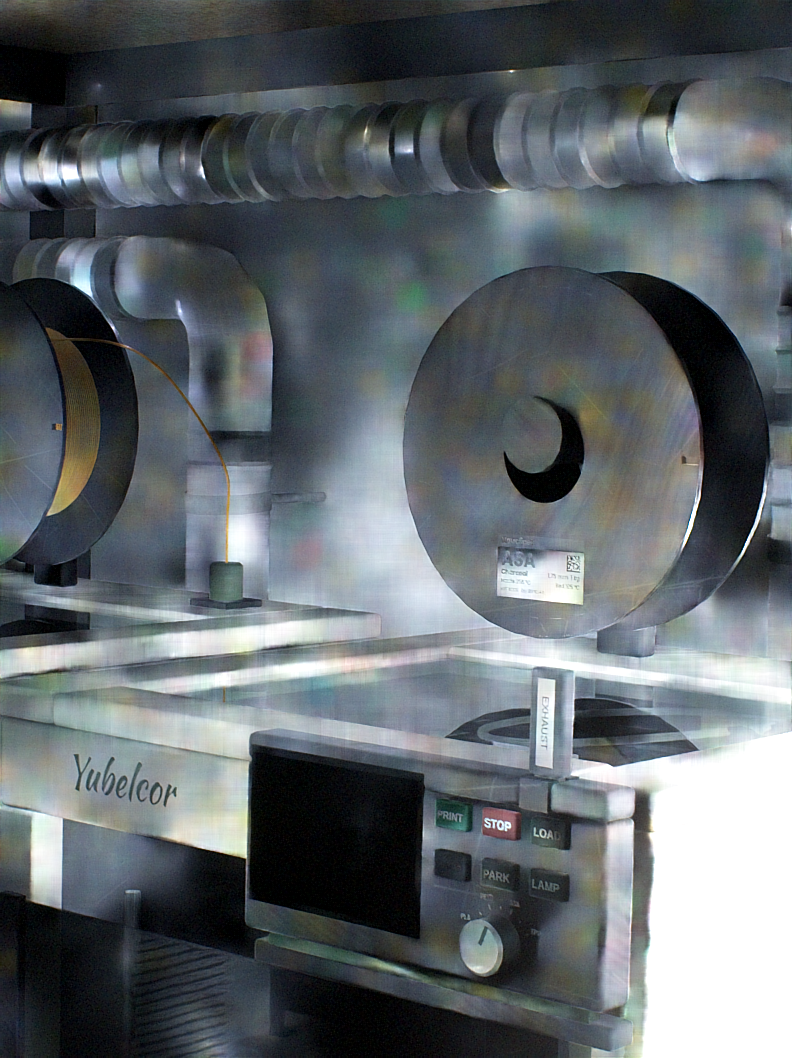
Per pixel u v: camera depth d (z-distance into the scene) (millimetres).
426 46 1621
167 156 1656
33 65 1843
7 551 1538
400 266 1687
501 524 1262
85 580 1674
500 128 1458
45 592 1582
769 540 1349
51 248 1759
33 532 1520
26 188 1765
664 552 1192
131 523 1886
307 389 1752
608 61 1519
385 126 1523
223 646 1393
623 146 1397
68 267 1732
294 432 1762
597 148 1410
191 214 1827
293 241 1756
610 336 1209
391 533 1702
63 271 1735
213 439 1639
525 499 1250
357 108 1553
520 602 1255
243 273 1660
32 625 1714
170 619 1482
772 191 1478
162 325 1854
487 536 1268
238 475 1640
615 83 1556
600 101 1413
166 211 1846
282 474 1772
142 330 1869
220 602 1498
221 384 1635
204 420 1641
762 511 1492
